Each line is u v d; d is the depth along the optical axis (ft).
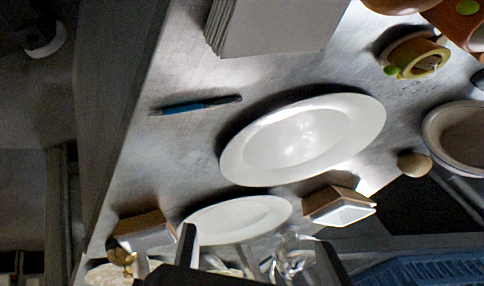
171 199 2.161
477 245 3.825
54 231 5.349
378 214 5.599
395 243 3.727
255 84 1.451
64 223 5.517
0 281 9.561
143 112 1.519
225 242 2.664
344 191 2.174
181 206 2.248
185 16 1.170
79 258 3.110
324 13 1.024
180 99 1.478
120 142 1.738
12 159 6.847
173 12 1.154
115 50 2.014
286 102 1.557
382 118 1.624
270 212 2.394
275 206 2.306
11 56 4.971
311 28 1.062
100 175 2.339
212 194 2.161
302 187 2.203
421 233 4.968
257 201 2.251
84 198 3.057
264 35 1.065
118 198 2.088
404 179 5.224
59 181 6.071
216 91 1.461
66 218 5.422
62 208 5.719
